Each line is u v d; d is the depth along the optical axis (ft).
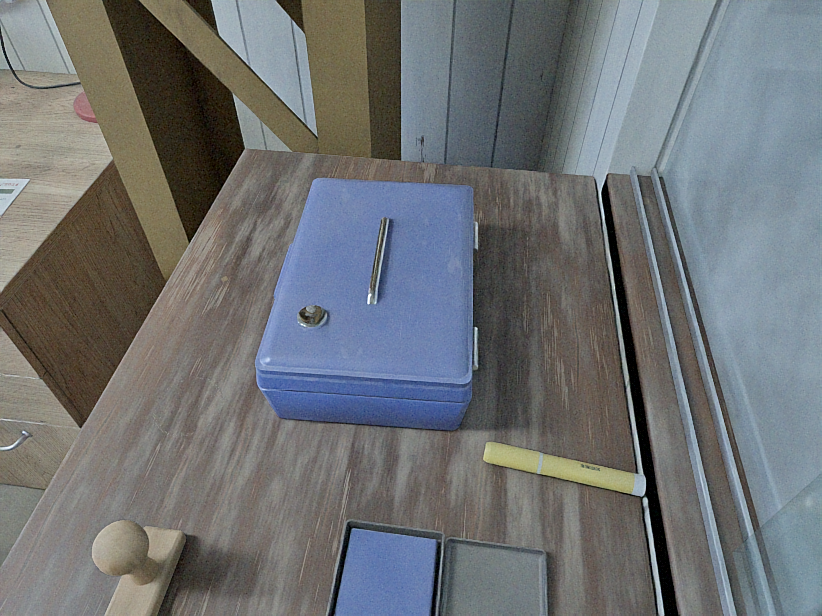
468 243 1.735
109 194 3.878
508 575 1.339
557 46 3.977
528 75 4.149
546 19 3.860
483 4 3.844
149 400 1.666
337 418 1.586
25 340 3.259
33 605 1.301
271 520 1.433
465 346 1.469
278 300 1.575
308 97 4.503
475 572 1.343
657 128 2.104
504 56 4.074
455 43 4.053
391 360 1.428
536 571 1.345
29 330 3.277
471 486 1.495
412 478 1.509
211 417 1.629
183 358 1.768
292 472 1.519
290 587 1.329
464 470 1.525
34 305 3.296
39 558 1.370
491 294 1.956
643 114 2.073
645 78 1.980
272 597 1.314
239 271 2.025
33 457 4.280
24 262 3.150
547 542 1.400
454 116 4.457
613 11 2.430
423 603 1.265
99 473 1.515
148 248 4.424
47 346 3.435
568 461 1.487
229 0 4.045
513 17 3.878
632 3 2.122
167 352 1.784
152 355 1.776
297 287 1.595
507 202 2.295
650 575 1.354
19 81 4.409
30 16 4.325
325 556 1.375
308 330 1.491
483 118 4.437
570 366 1.754
